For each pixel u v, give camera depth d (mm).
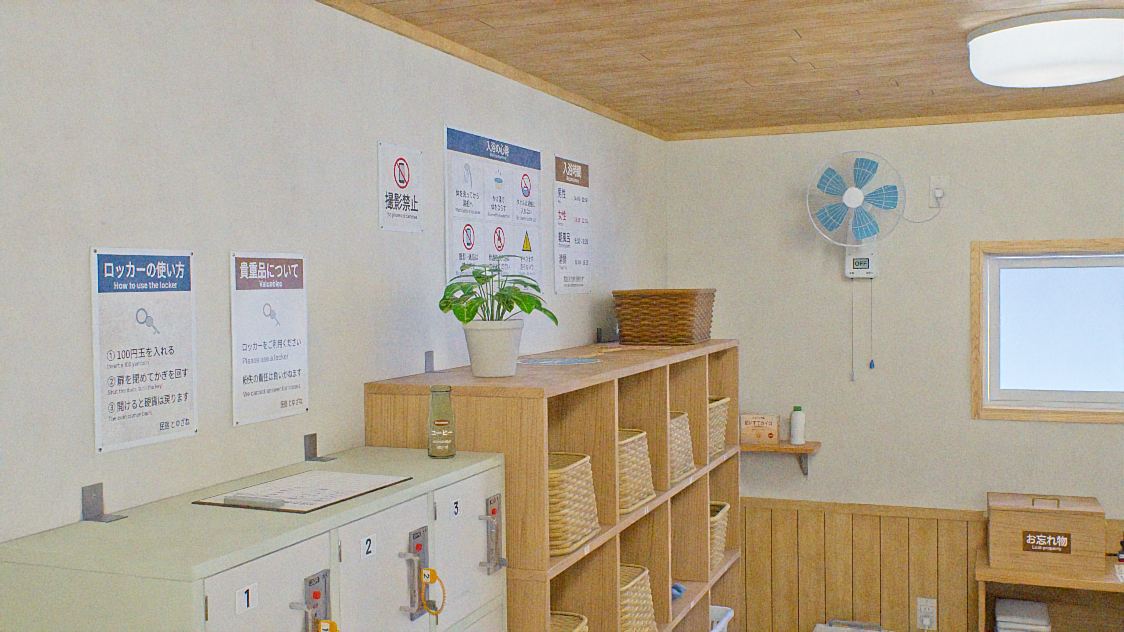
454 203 2725
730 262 4398
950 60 3023
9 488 1502
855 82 3346
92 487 1636
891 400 4183
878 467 4209
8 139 1502
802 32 2650
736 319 4396
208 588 1374
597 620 2630
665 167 4476
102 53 1660
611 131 3851
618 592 2616
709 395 3785
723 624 3629
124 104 1702
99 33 1655
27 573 1448
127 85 1708
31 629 1449
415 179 2543
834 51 2881
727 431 3842
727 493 3849
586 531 2445
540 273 3237
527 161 3149
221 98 1915
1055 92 3580
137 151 1727
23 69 1525
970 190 4055
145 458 1742
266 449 2031
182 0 1824
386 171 2422
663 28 2590
